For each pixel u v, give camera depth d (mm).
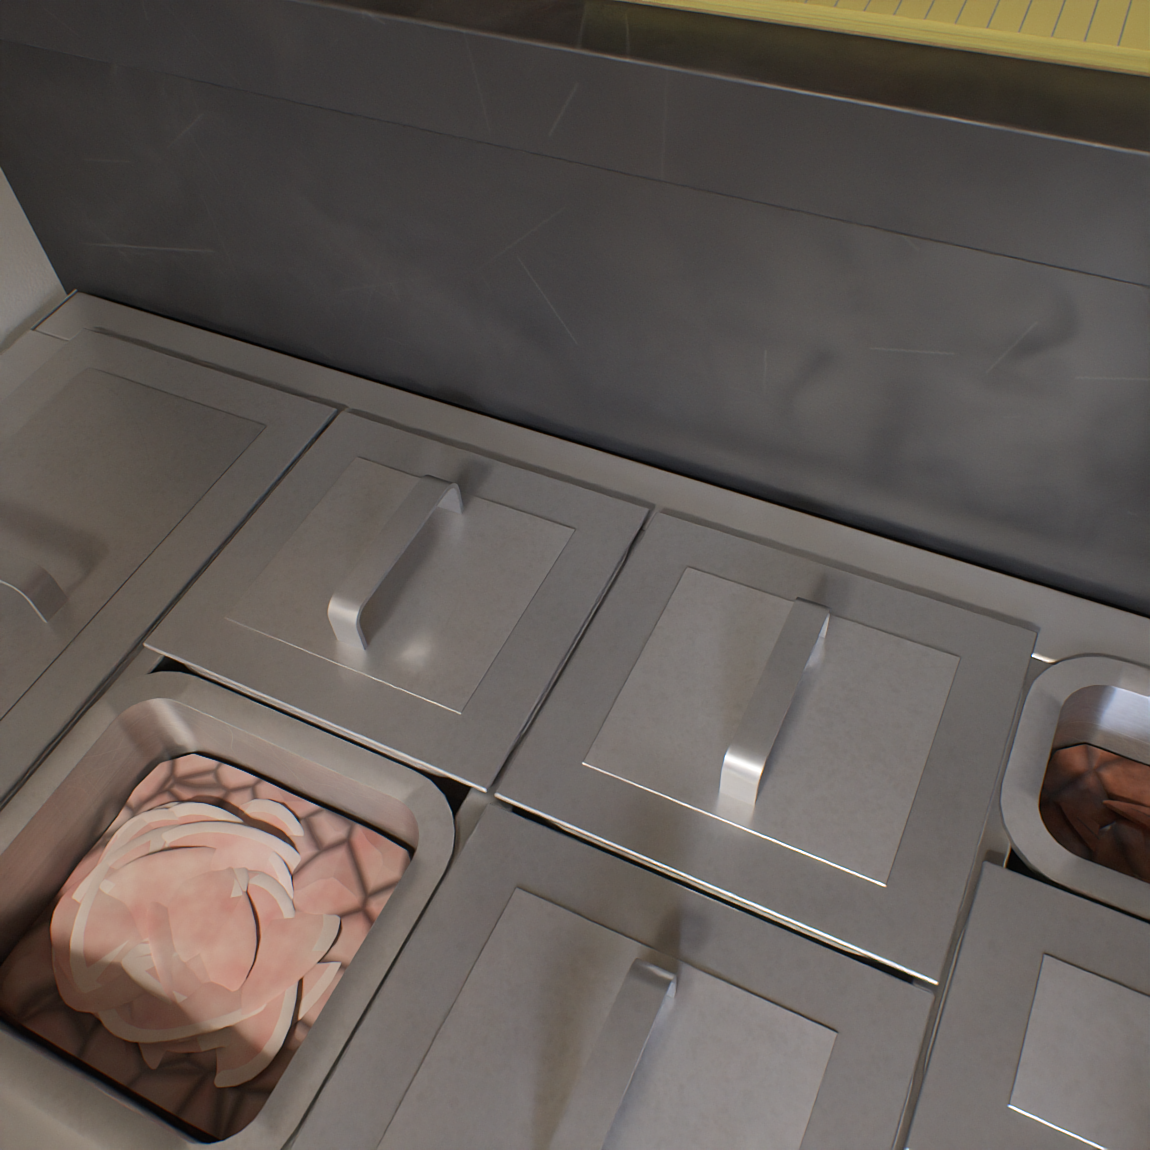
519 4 389
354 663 466
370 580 462
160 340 618
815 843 404
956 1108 347
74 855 461
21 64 532
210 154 519
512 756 441
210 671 469
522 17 383
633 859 408
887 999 369
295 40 418
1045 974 370
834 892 393
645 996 350
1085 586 474
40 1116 368
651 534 501
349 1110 357
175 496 532
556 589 485
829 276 416
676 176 387
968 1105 348
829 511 511
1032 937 379
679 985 375
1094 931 379
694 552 493
